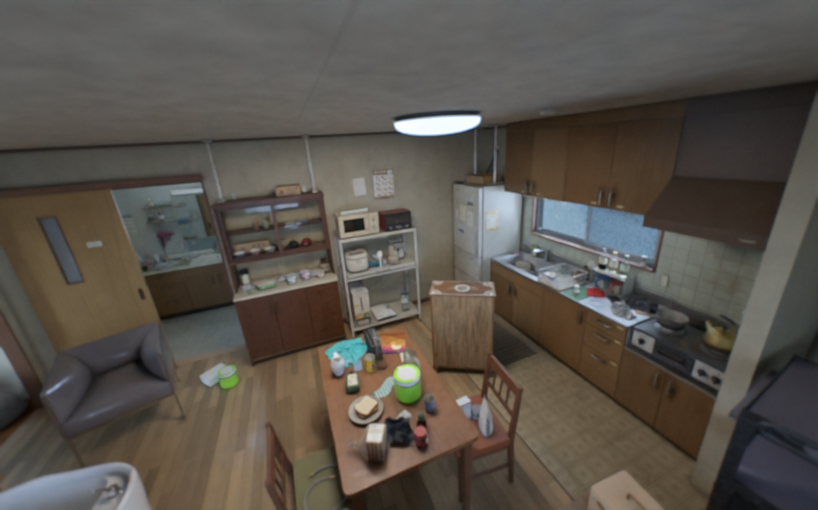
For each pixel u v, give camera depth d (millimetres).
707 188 1866
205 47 509
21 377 2886
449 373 3106
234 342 3861
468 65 743
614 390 2569
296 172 3416
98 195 2797
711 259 2244
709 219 1771
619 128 2333
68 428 2272
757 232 1581
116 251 2960
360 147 3605
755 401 1352
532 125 3118
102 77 643
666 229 1953
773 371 1626
